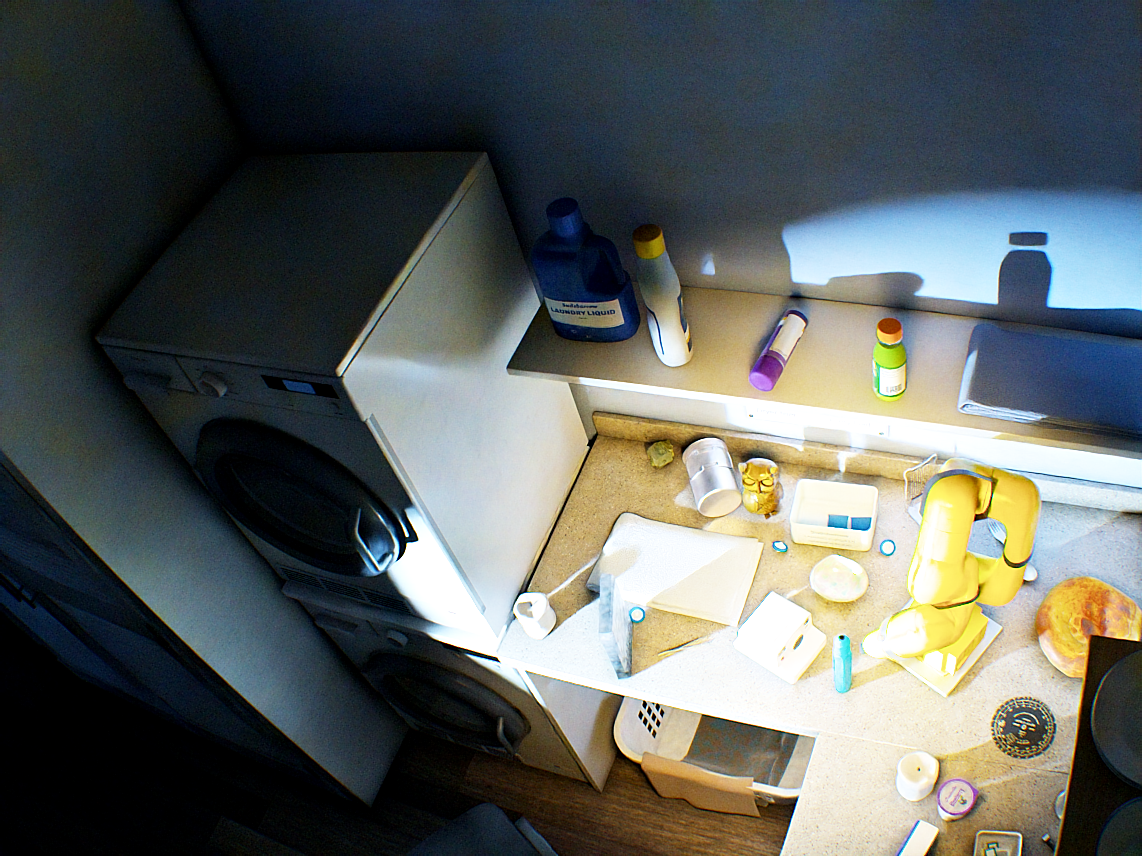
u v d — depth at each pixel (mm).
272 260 1694
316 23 1692
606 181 1763
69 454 1694
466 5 1558
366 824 2766
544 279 1758
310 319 1550
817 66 1421
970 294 1645
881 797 1635
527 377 2034
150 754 3075
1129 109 1250
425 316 1659
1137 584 1763
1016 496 1431
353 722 2678
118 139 1688
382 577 2028
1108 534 1855
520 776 2779
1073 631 1719
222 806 2892
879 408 1595
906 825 1588
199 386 1621
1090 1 1152
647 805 2636
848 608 1907
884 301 1737
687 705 1865
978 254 1573
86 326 1695
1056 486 1899
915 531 1983
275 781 2922
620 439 2333
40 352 1601
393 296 1567
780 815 2526
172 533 1974
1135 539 1829
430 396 1708
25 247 1534
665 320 1677
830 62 1407
